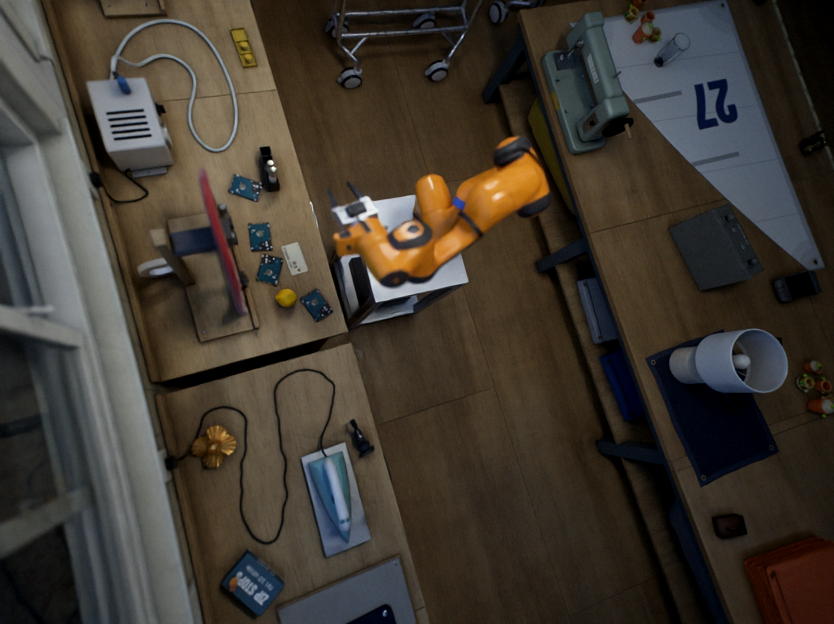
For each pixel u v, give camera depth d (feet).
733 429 7.817
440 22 10.151
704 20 8.984
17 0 4.515
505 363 9.323
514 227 9.832
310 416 5.535
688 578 8.798
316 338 5.687
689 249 7.958
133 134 5.100
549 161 9.115
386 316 8.448
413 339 8.970
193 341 5.376
